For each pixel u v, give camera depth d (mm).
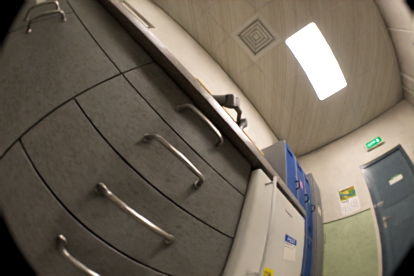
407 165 684
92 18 266
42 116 130
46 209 89
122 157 232
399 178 739
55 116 152
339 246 938
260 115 2574
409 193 482
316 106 2085
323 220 1416
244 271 233
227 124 465
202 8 1777
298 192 1149
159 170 276
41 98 132
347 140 1985
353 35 1165
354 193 1289
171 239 187
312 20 1357
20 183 65
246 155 515
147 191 237
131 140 259
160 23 1638
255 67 2125
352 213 1120
